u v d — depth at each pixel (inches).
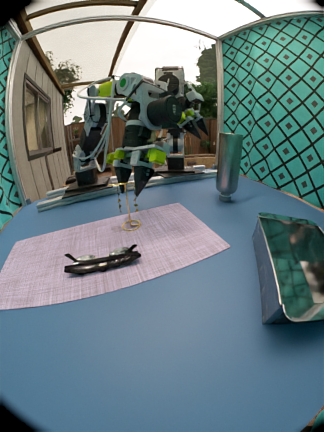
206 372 4.11
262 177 27.53
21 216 16.35
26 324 4.60
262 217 11.07
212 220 14.99
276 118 19.78
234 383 3.41
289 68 12.49
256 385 3.03
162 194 21.28
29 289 6.77
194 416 2.21
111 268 9.52
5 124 11.80
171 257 10.57
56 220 15.27
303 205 18.24
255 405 2.11
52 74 41.36
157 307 7.23
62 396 1.97
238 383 3.36
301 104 14.73
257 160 26.89
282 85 15.56
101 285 8.22
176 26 15.33
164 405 2.76
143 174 11.06
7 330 3.53
